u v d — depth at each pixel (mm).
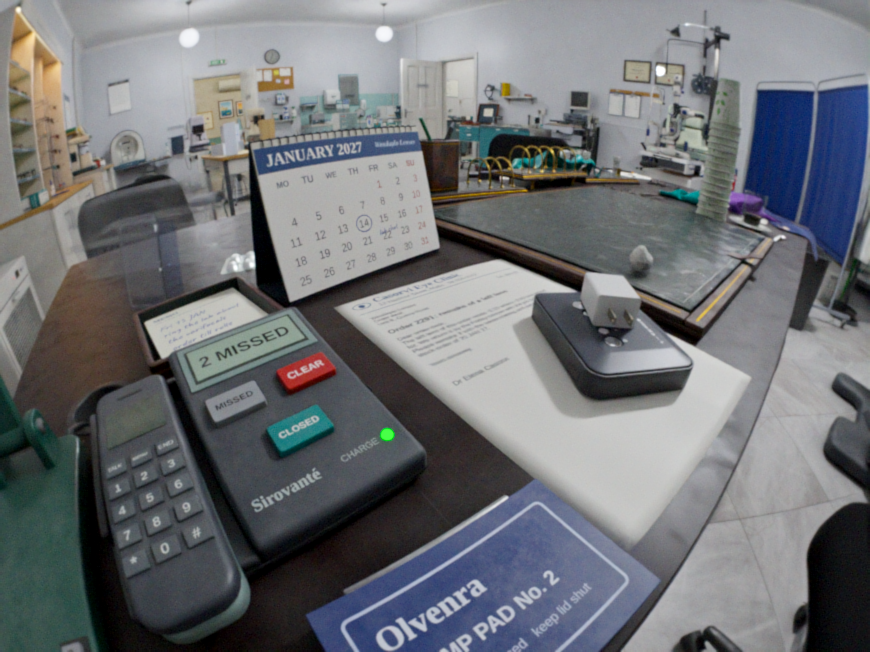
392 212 421
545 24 4685
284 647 117
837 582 283
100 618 104
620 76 4242
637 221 598
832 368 1473
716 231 595
